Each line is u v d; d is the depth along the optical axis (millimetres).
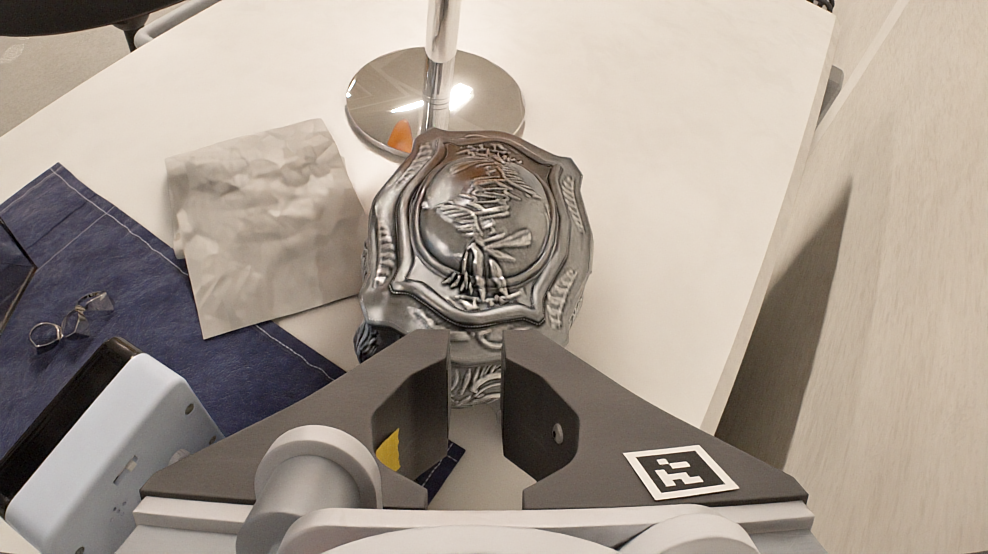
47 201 387
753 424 684
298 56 516
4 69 1732
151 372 233
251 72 496
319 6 569
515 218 262
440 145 301
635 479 84
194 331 345
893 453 350
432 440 134
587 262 280
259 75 495
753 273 430
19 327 328
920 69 686
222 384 328
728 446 93
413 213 272
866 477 367
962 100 504
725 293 415
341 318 366
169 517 73
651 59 581
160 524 74
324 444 71
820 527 391
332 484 67
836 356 540
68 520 195
